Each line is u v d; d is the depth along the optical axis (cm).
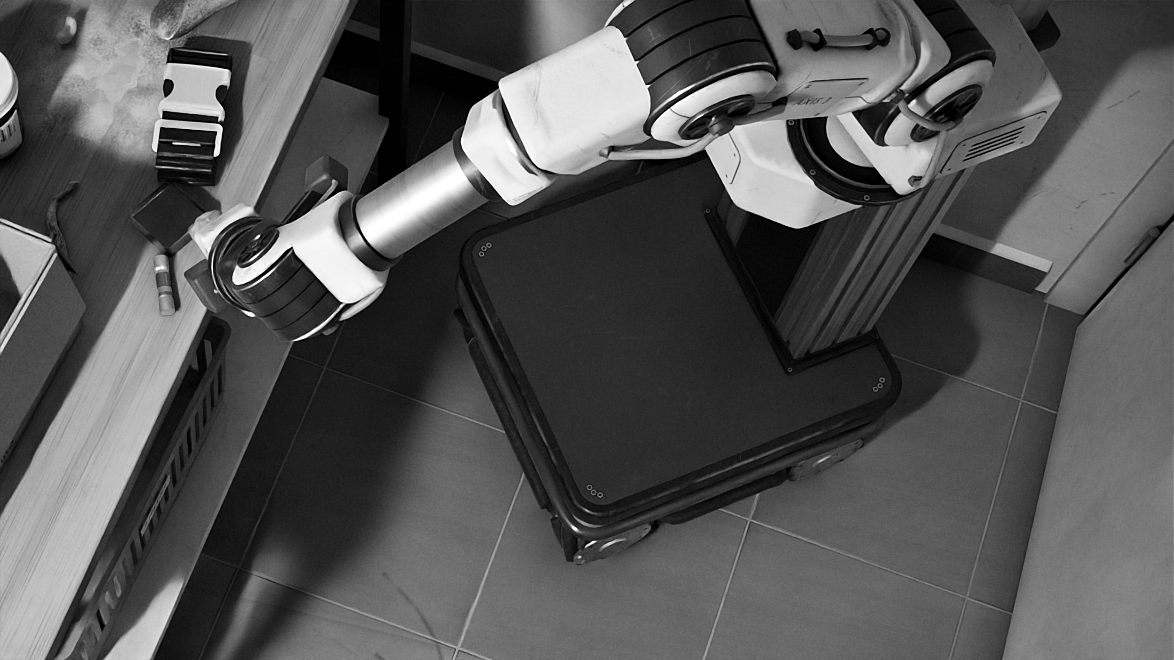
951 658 234.3
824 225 195.4
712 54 108.6
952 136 136.4
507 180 114.3
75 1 167.3
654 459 214.5
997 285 253.2
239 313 216.6
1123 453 210.2
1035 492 242.9
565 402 216.3
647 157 113.7
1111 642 192.6
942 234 247.1
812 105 121.3
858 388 219.3
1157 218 226.1
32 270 148.4
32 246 143.5
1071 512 223.7
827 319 209.7
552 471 215.7
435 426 240.8
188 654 228.3
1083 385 237.5
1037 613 224.2
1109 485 211.6
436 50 251.2
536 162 111.9
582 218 224.9
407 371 243.3
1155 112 210.2
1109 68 206.0
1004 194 235.3
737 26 109.7
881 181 141.6
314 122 226.1
